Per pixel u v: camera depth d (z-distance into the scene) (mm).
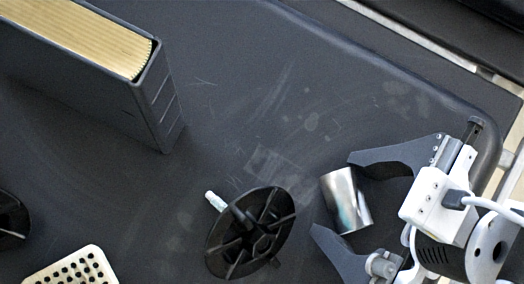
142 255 753
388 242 762
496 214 627
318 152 771
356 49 789
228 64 782
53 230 755
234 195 763
